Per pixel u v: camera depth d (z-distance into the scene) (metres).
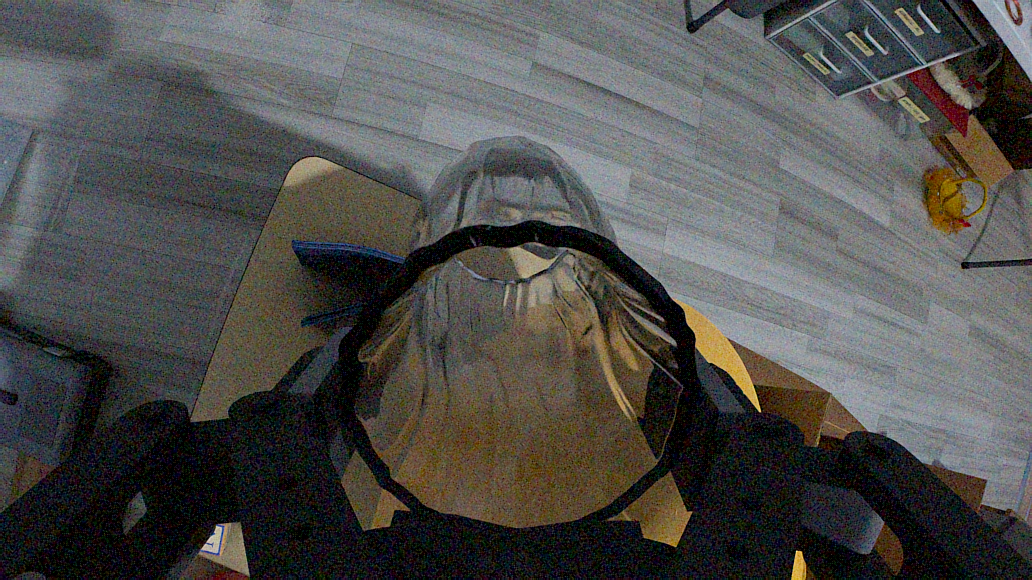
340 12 1.142
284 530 0.053
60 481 0.064
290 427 0.081
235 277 1.125
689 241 1.419
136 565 0.069
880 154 1.636
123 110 1.030
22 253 0.989
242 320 0.462
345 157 1.172
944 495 0.064
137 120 1.041
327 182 0.474
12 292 0.987
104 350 1.055
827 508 0.077
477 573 0.056
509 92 1.262
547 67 1.284
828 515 0.077
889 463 0.072
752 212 1.475
